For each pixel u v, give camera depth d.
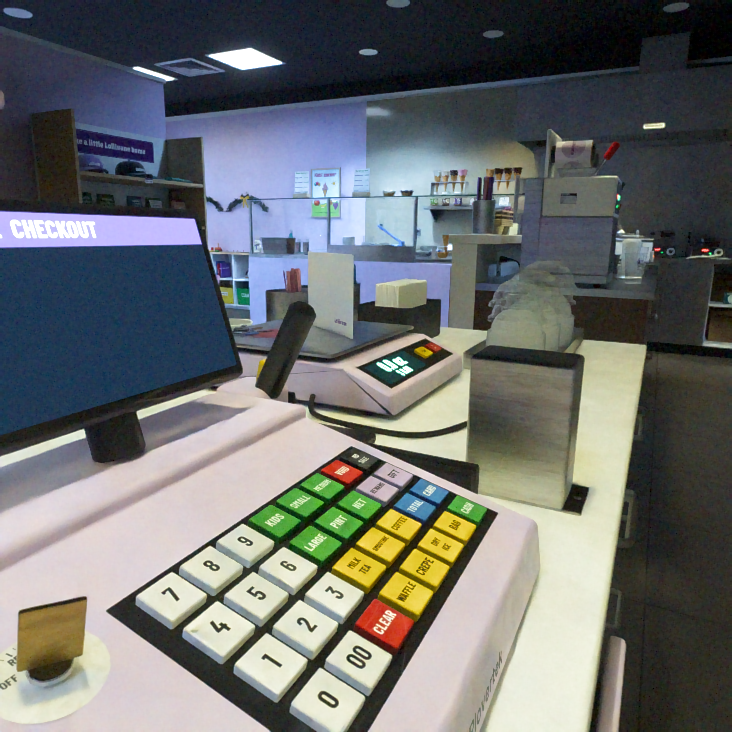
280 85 7.248
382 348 0.858
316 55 6.002
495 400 0.501
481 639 0.280
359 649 0.250
